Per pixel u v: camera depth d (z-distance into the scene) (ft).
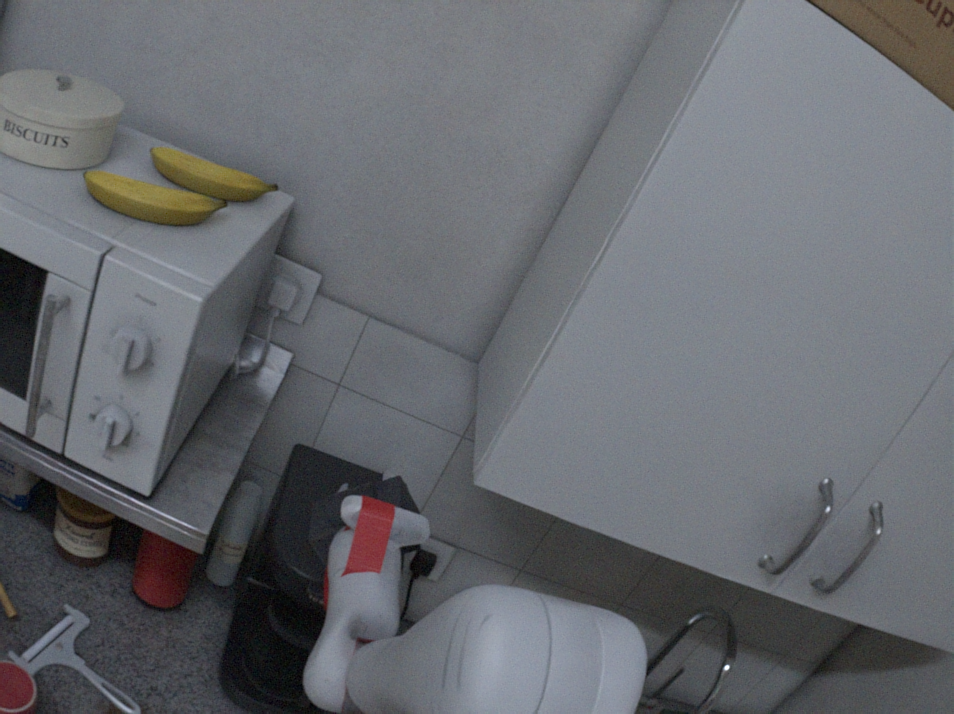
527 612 1.233
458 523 4.174
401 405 3.859
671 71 2.597
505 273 3.578
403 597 4.428
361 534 2.447
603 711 1.195
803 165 2.338
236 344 3.451
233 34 3.091
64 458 2.596
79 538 3.513
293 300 3.553
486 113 3.255
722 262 2.494
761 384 2.690
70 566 3.591
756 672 4.740
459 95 3.222
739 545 3.015
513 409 2.796
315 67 3.166
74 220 2.270
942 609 3.233
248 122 3.272
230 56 3.136
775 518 2.955
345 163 3.359
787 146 2.313
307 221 3.478
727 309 2.567
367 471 3.759
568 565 4.297
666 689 4.796
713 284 2.529
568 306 2.648
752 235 2.450
